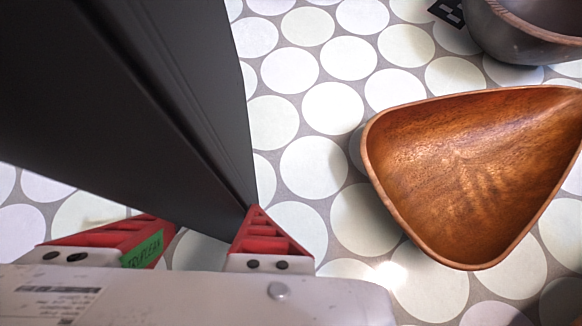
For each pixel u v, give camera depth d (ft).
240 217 0.477
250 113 0.871
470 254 0.613
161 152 0.193
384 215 0.746
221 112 0.371
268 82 0.916
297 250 0.336
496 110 0.770
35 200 0.772
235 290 0.227
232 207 0.404
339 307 0.214
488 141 0.781
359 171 0.794
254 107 0.880
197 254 0.713
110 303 0.209
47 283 0.227
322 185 0.779
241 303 0.214
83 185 0.191
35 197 0.775
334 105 0.879
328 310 0.211
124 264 0.322
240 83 0.756
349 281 0.245
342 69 0.933
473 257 0.600
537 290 0.673
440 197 0.737
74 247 0.317
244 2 1.058
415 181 0.752
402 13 1.028
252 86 0.910
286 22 1.017
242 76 0.872
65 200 0.771
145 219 0.439
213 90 0.338
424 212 0.708
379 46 0.969
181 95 0.205
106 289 0.223
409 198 0.720
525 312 0.656
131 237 0.350
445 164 0.775
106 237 0.360
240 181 0.453
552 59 0.745
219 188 0.317
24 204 0.768
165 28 0.192
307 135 0.840
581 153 0.808
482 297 0.669
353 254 0.709
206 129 0.270
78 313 0.198
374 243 0.719
